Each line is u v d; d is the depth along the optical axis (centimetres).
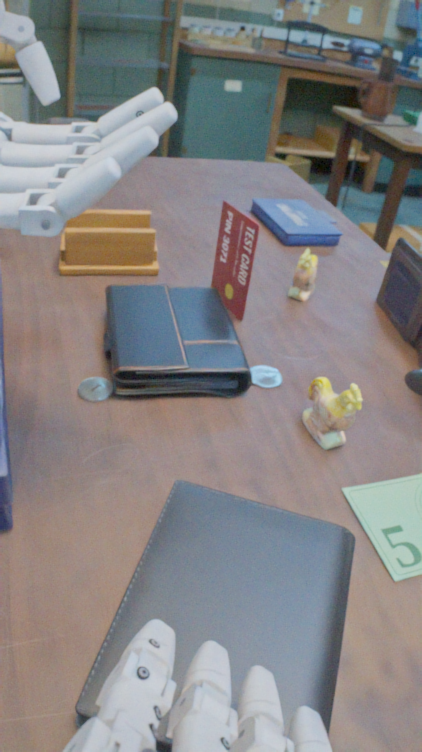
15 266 47.9
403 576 27.5
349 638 24.6
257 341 43.3
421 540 29.7
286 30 348.3
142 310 39.7
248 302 47.9
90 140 22.4
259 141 345.2
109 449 32.2
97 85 344.3
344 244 61.9
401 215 364.2
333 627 22.9
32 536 26.7
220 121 329.6
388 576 27.7
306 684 20.5
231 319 45.3
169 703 11.9
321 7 343.0
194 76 306.5
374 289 53.7
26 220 18.7
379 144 225.0
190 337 38.2
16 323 40.9
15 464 30.2
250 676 16.9
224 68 307.8
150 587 23.2
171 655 14.2
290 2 336.2
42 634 22.7
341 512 30.8
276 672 20.8
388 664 23.7
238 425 35.4
